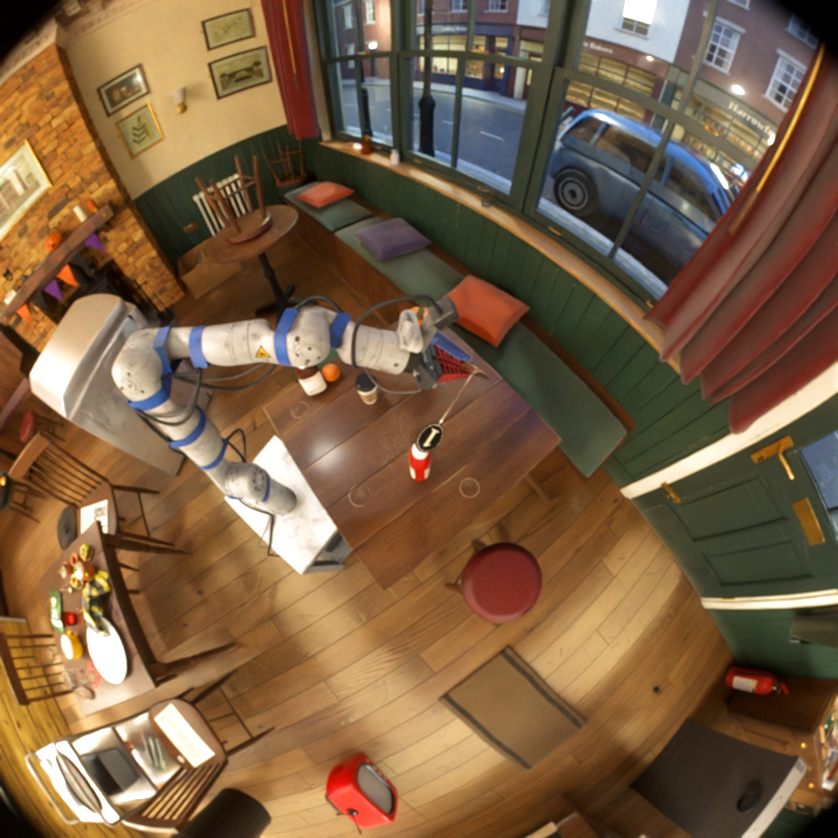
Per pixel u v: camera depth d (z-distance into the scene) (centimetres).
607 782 82.5
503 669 122.2
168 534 145.7
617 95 48.5
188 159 153.2
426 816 82.0
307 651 125.8
